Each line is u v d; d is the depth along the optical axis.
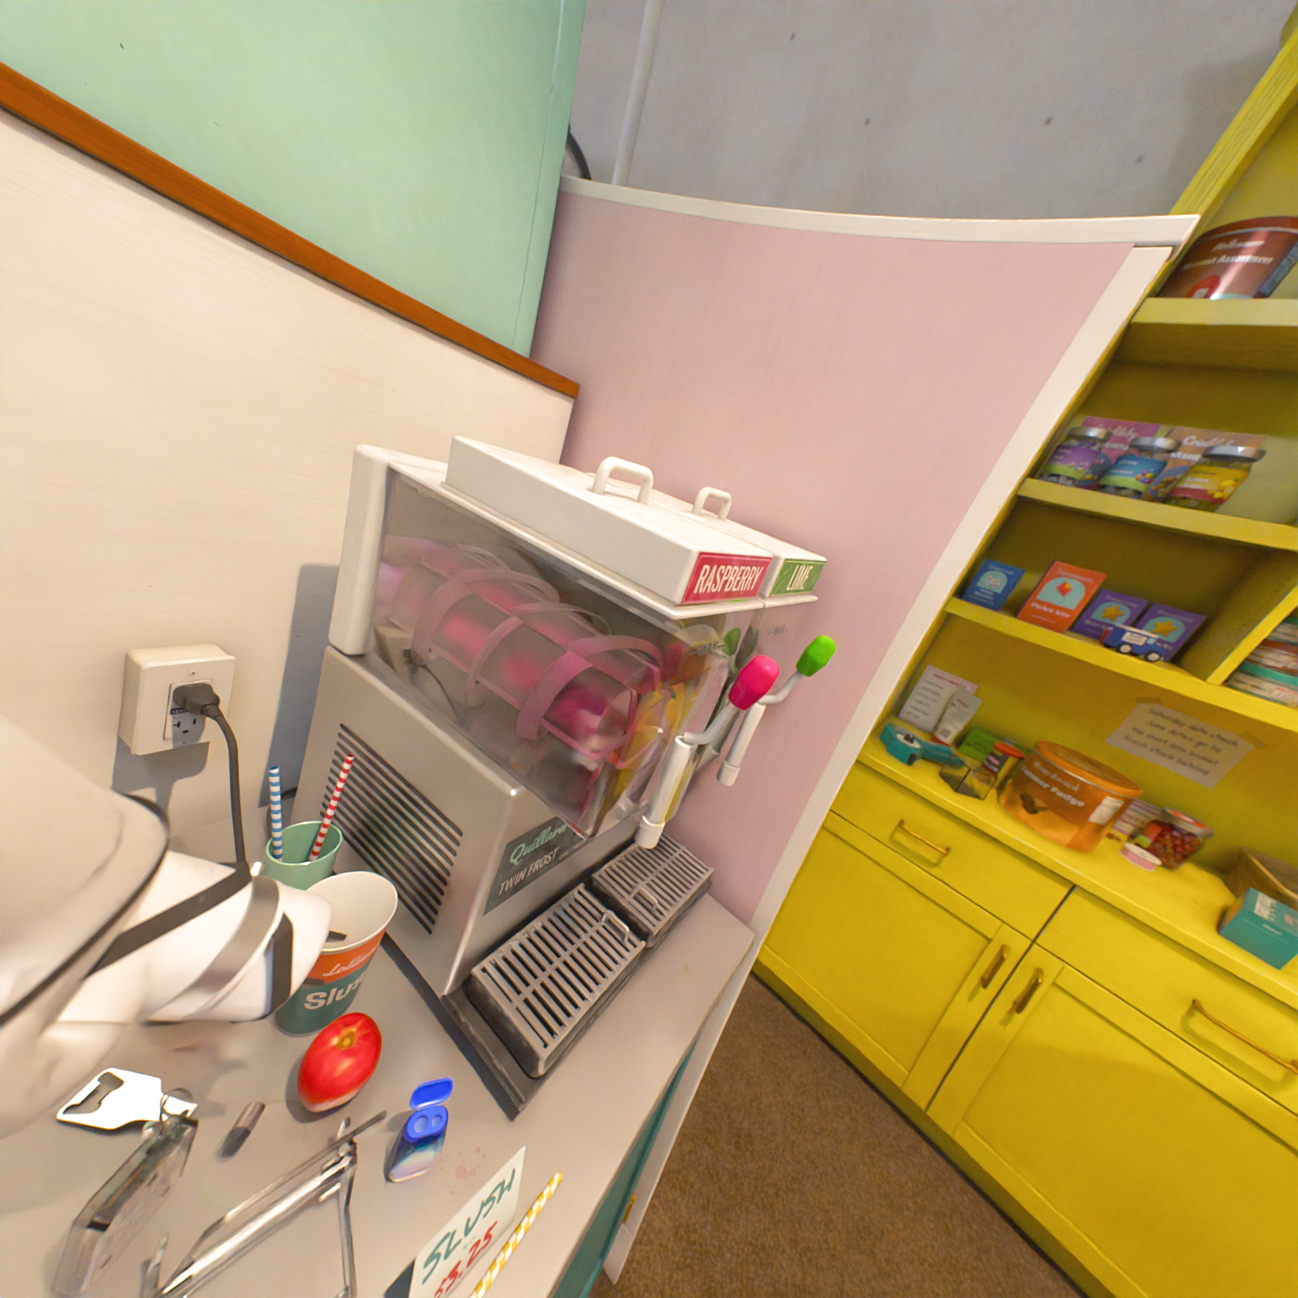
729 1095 1.523
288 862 0.713
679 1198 1.317
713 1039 1.007
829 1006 1.683
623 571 0.478
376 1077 0.602
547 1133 0.604
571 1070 0.657
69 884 0.264
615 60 2.357
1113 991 1.337
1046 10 1.699
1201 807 1.621
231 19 0.657
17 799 0.226
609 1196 0.849
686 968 0.818
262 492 0.693
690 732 0.566
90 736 0.692
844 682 0.811
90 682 0.667
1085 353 0.650
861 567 0.782
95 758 0.706
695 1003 0.776
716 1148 1.416
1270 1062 1.242
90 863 0.270
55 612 0.621
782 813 0.887
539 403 0.941
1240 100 1.541
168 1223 0.505
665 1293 1.202
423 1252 0.477
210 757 0.796
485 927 0.645
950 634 1.854
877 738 1.667
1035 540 1.720
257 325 0.631
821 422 0.793
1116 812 1.382
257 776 0.859
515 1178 0.538
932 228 0.712
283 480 0.704
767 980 1.854
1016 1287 1.459
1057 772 1.405
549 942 0.702
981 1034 1.482
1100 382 1.629
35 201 0.519
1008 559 1.756
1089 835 1.400
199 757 0.786
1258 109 1.243
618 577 0.480
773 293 0.815
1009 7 1.736
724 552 0.485
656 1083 0.675
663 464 0.938
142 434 0.604
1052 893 1.363
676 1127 1.070
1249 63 1.536
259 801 0.882
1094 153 1.655
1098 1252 1.433
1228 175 1.259
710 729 0.546
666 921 0.793
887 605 0.770
